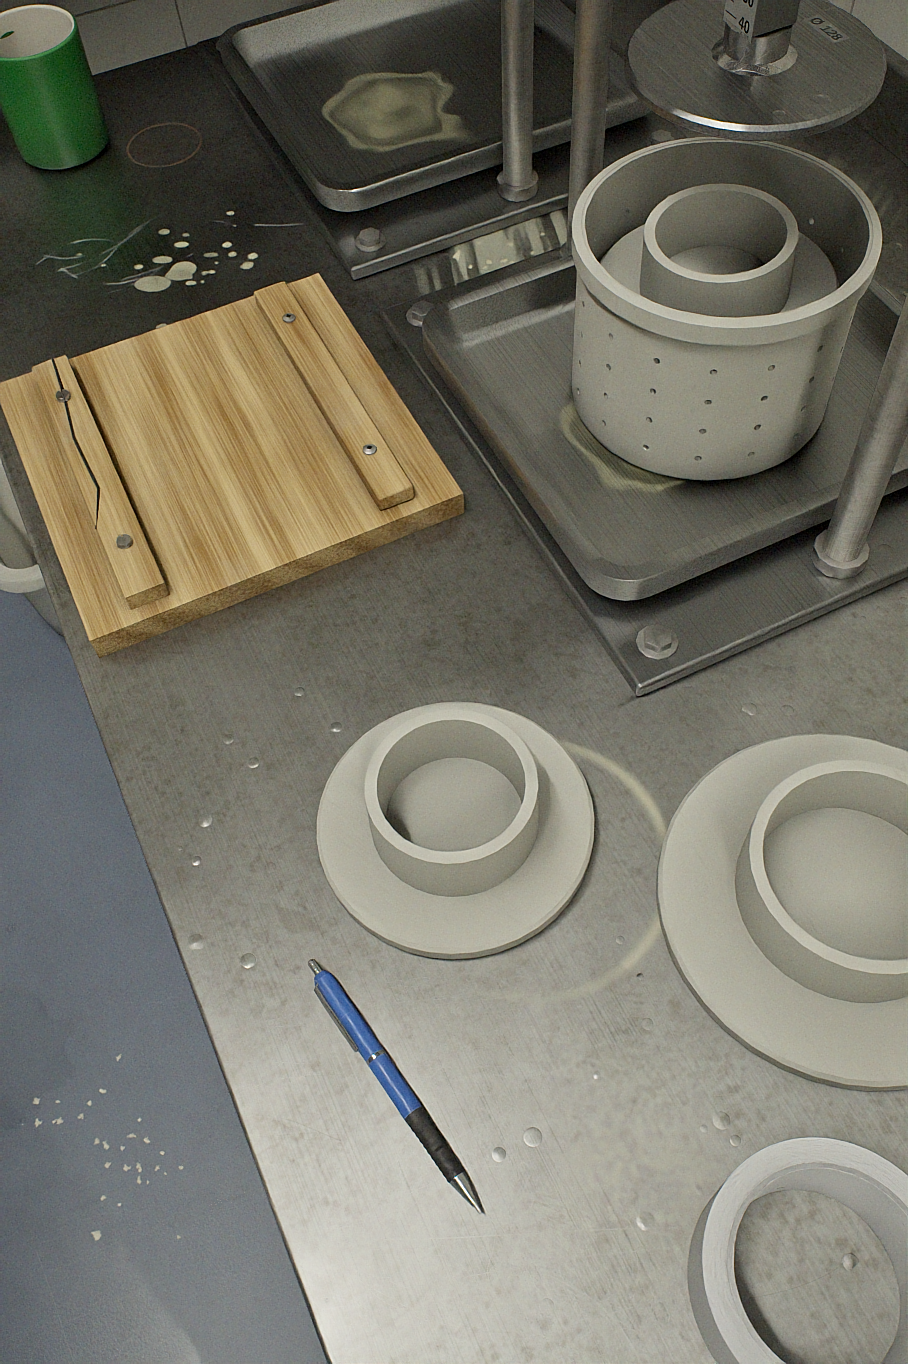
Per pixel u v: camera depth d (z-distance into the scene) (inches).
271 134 37.37
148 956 58.54
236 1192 52.29
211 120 38.81
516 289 31.14
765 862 22.96
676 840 23.31
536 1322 19.24
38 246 35.58
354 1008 21.97
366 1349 19.15
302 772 25.12
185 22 56.11
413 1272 19.74
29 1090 55.19
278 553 27.56
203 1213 51.88
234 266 34.58
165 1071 55.38
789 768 24.06
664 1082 21.23
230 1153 53.21
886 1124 20.65
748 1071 21.26
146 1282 50.47
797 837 23.21
